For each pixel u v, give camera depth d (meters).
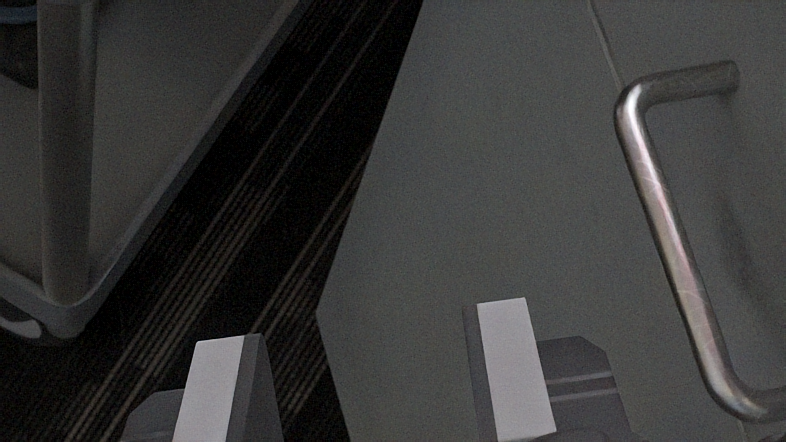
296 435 1.149
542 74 0.648
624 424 0.159
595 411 0.163
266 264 1.195
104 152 1.042
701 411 0.565
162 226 1.194
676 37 0.534
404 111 0.829
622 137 0.486
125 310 1.165
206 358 0.178
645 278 0.590
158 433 0.173
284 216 1.212
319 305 1.079
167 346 1.159
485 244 0.748
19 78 1.041
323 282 1.196
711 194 0.530
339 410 1.161
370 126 1.252
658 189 0.478
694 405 0.570
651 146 0.484
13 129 1.039
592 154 0.616
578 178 0.633
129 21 1.082
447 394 0.845
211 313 1.174
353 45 1.277
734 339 0.533
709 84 0.496
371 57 1.275
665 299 0.578
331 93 1.258
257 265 1.194
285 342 1.174
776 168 0.487
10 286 0.986
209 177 1.215
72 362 1.144
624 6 0.566
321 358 1.174
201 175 1.214
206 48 1.083
